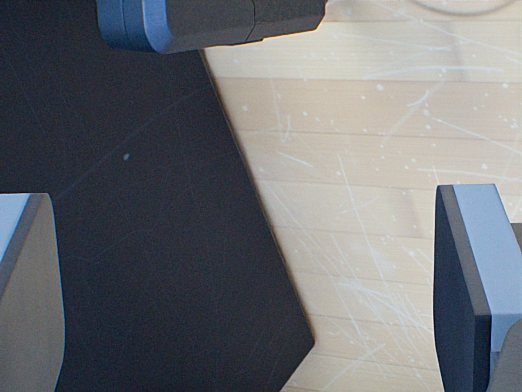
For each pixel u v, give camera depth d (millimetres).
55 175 405
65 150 408
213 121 466
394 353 520
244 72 461
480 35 407
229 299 481
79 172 414
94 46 415
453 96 427
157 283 448
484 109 425
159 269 448
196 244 463
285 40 444
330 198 482
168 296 453
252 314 493
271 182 490
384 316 509
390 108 442
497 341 133
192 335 465
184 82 451
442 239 160
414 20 415
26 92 393
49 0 398
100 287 425
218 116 468
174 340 457
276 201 495
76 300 417
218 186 471
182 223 456
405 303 499
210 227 469
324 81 447
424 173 453
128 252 435
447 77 423
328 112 456
